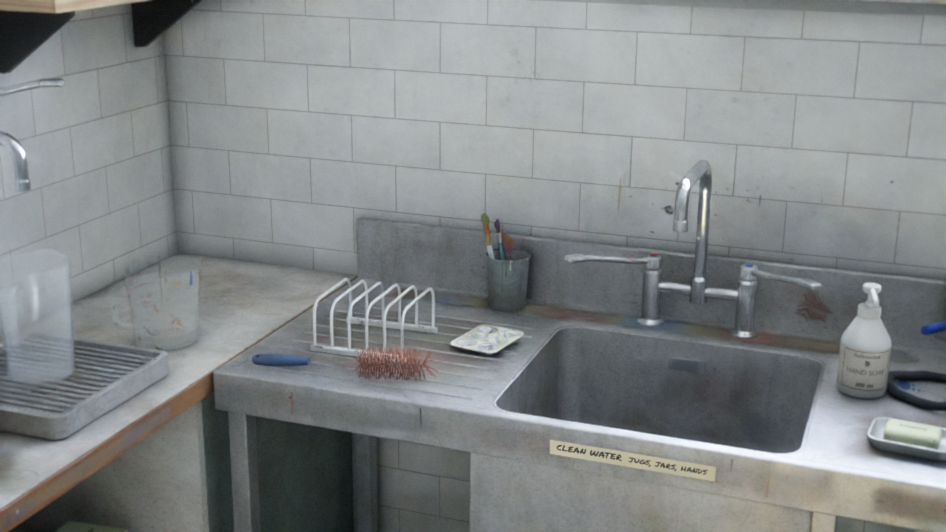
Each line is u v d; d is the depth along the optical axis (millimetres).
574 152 2435
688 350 2315
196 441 2183
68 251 2466
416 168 2565
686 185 2073
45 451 1843
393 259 2623
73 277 2490
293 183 2677
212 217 2775
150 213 2715
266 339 2299
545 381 2307
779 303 2357
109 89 2532
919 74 2175
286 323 2383
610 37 2347
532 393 2233
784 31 2234
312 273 2690
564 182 2460
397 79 2524
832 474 1800
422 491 2782
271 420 2432
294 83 2609
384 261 2632
